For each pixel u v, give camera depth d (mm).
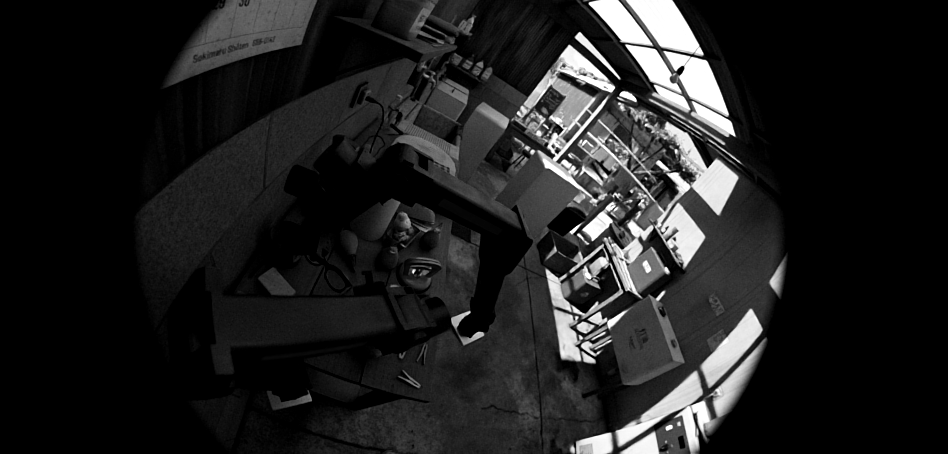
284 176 557
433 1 381
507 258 463
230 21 147
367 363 550
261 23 195
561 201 2606
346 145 333
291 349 166
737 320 1104
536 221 2793
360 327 234
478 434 1219
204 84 176
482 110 2510
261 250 570
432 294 802
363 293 443
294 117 455
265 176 452
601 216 5908
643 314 1676
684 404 1172
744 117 930
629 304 2119
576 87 8562
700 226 1732
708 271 1515
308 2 248
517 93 3126
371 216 736
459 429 1197
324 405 952
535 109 4588
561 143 7698
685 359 1378
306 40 331
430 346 673
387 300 290
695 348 1343
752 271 1117
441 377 1396
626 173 4475
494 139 2625
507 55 2805
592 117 3241
